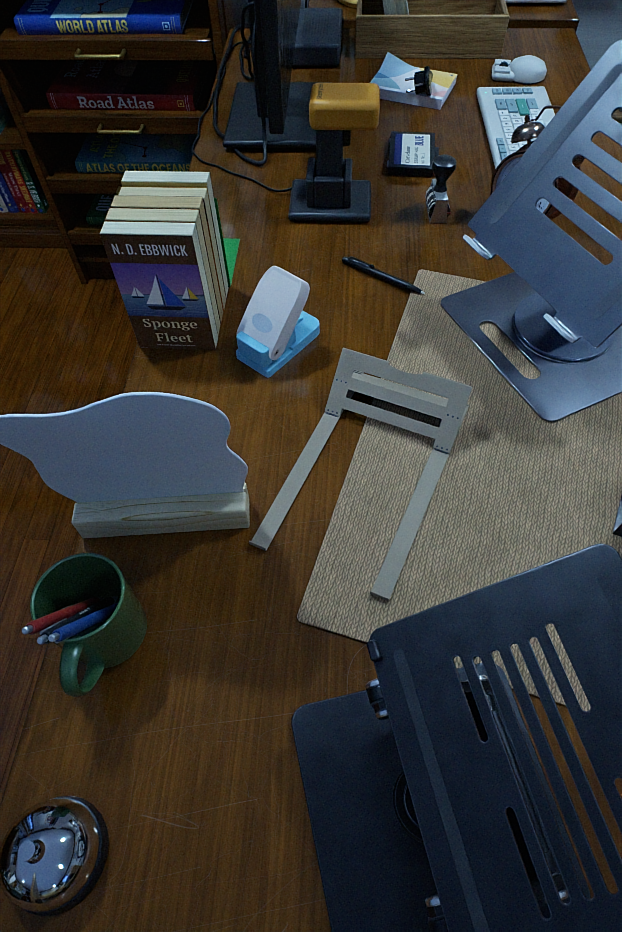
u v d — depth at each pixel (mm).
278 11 793
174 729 562
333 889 486
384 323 845
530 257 703
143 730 562
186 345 821
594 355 782
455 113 1146
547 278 687
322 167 928
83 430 495
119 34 1454
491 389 771
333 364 805
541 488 690
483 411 752
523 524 665
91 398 1780
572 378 772
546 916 473
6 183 2039
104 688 583
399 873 491
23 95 1611
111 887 497
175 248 692
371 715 556
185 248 691
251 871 500
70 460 549
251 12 985
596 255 913
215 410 478
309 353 817
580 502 679
